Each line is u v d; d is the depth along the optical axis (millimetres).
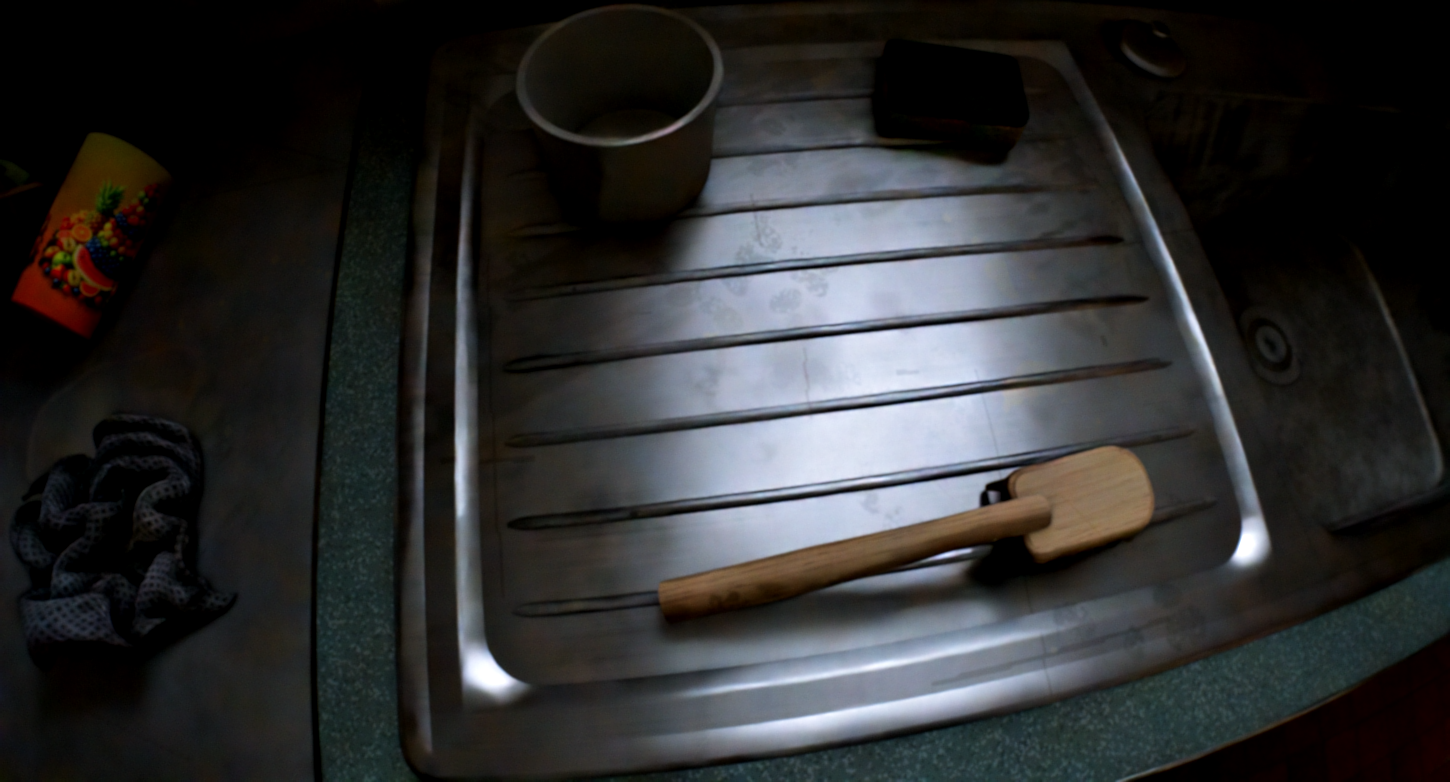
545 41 393
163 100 505
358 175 460
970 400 395
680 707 328
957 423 390
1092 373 397
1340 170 583
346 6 515
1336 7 546
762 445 386
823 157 463
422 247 430
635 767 316
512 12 522
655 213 427
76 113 509
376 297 421
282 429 388
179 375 403
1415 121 510
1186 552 356
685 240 438
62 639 280
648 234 440
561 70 419
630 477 380
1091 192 453
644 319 417
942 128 453
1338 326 630
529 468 383
